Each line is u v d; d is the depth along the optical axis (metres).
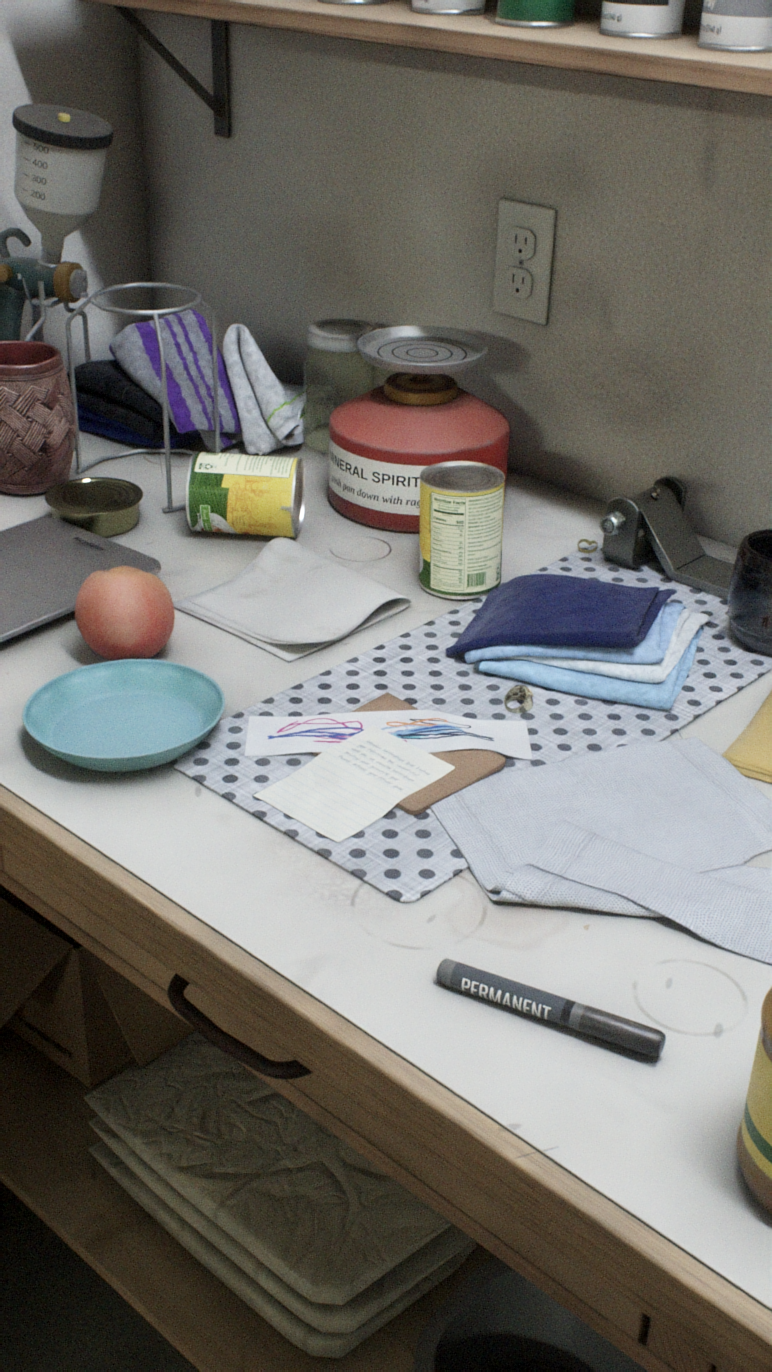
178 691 1.143
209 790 1.045
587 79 1.374
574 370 1.498
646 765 1.082
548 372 1.522
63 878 0.996
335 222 1.654
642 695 1.149
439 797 1.031
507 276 1.504
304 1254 1.393
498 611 1.245
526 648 1.188
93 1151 1.603
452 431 1.415
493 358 1.565
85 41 1.722
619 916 0.933
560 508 1.508
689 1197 0.740
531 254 1.474
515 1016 0.851
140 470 1.570
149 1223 1.535
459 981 0.860
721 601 1.323
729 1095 0.802
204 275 1.838
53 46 1.695
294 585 1.309
